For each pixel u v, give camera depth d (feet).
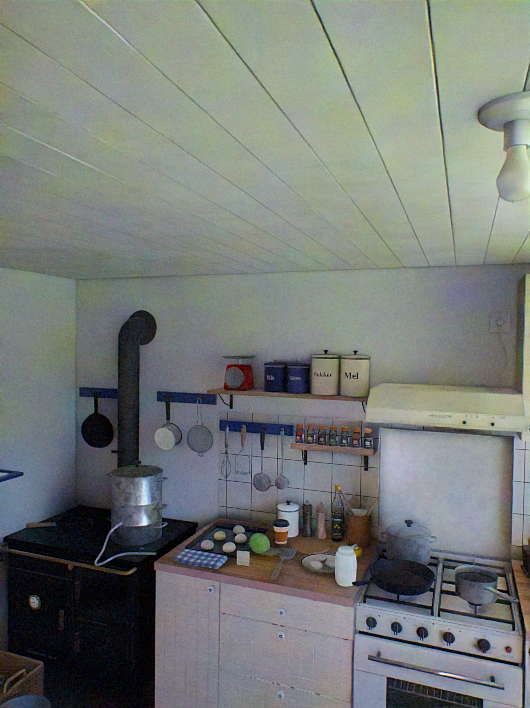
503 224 5.339
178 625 7.652
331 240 6.300
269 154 3.436
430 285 8.369
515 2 1.878
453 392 7.154
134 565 8.015
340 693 6.825
